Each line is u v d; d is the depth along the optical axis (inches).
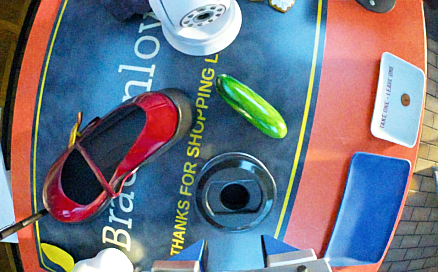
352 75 11.81
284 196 12.29
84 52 12.19
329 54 11.80
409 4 11.26
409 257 48.88
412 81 11.53
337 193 12.24
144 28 11.99
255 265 12.60
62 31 12.15
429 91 46.00
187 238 12.62
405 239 48.60
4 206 20.12
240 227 10.60
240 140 12.19
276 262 5.52
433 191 47.50
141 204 12.59
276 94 11.98
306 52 11.78
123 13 10.79
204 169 10.62
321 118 12.03
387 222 12.07
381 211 12.09
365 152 11.53
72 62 12.25
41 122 12.56
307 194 12.30
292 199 12.28
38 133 12.61
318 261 5.03
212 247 12.61
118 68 12.18
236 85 10.97
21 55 49.19
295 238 12.48
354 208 12.14
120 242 12.82
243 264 12.62
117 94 12.27
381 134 11.64
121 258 11.76
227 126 12.17
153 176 12.46
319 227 12.40
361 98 11.87
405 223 48.33
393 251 48.91
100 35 12.09
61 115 12.47
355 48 11.70
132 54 12.10
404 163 11.69
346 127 12.01
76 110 12.41
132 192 12.57
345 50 11.74
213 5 8.02
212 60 11.99
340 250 12.33
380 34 11.56
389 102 11.69
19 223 9.15
